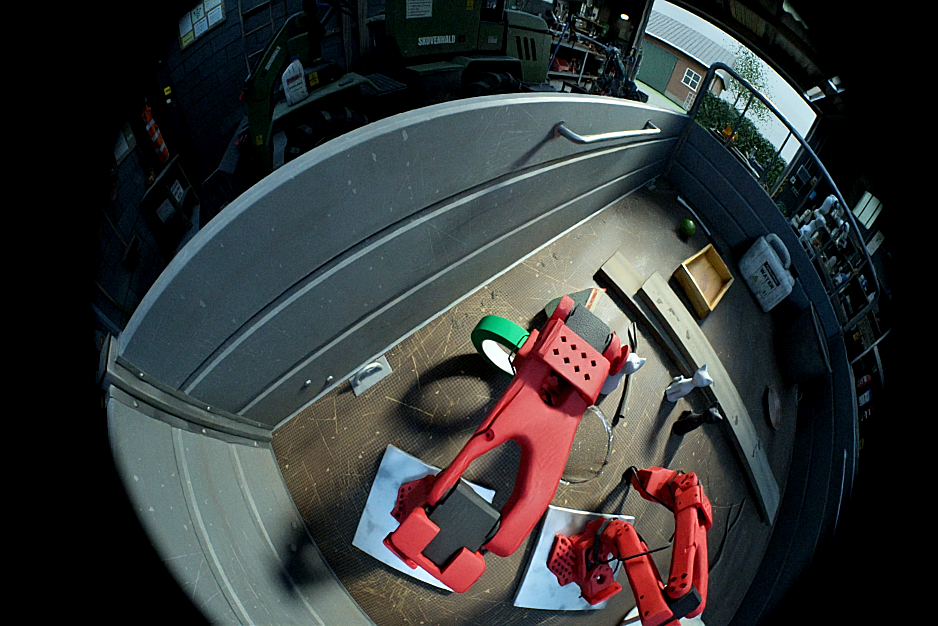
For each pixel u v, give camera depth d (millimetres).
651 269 576
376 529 248
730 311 562
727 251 736
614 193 646
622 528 192
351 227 203
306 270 193
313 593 133
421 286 353
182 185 984
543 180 364
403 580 222
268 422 274
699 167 740
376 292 291
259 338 187
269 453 264
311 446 299
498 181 304
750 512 250
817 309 379
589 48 3369
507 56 1332
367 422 338
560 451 125
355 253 230
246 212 113
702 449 354
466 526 100
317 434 311
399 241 261
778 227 499
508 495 313
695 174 774
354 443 318
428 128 184
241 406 211
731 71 366
